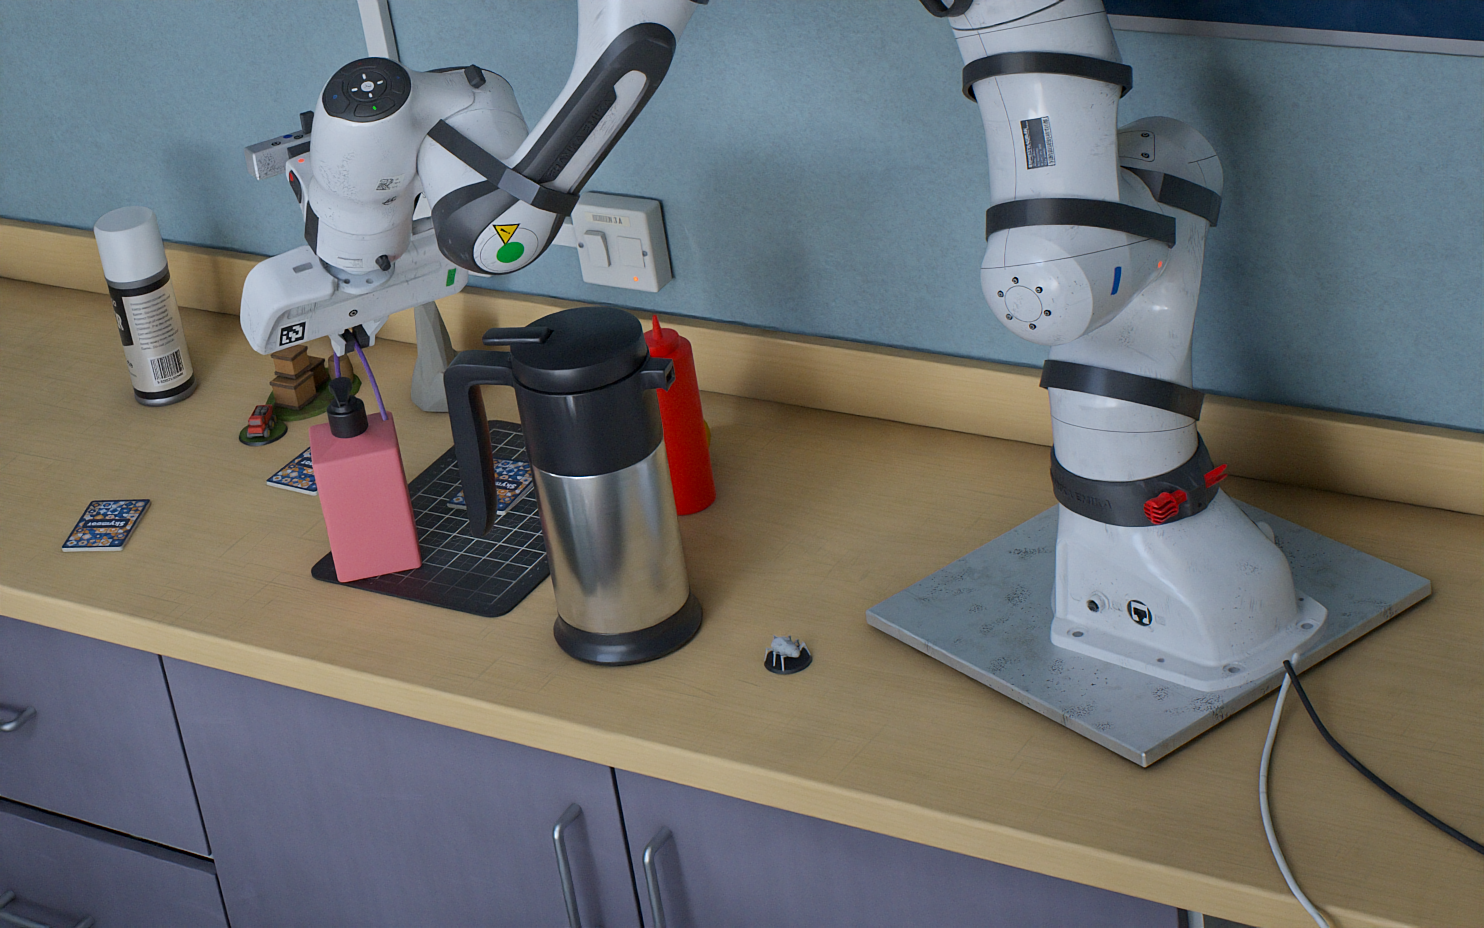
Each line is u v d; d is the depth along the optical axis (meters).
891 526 2.919
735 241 3.125
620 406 2.711
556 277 3.289
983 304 2.981
